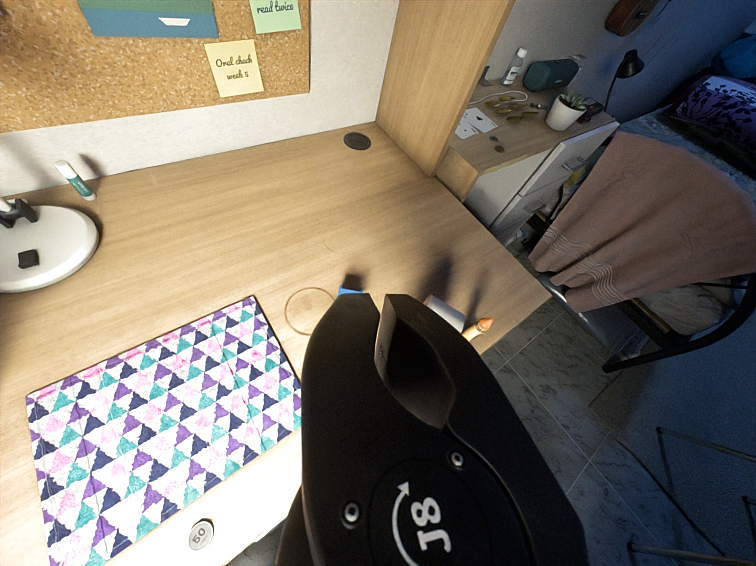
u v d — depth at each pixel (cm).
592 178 107.2
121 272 42.0
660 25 131.4
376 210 58.7
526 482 7.1
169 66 43.1
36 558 26.8
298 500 7.3
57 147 44.5
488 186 99.5
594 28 102.9
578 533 6.4
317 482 6.6
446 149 62.4
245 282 44.9
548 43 94.4
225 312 41.4
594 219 109.5
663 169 90.7
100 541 27.7
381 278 50.2
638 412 126.8
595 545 98.2
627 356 138.0
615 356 140.7
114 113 43.7
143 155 52.0
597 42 111.5
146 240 45.4
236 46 45.8
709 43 195.0
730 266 88.2
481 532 6.2
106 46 38.0
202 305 41.8
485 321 40.2
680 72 209.3
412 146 68.2
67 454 30.5
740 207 81.7
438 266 54.1
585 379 130.9
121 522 28.6
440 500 6.6
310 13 49.8
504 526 6.3
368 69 64.3
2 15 32.0
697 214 88.8
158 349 37.3
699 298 103.1
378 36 59.8
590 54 115.5
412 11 54.2
